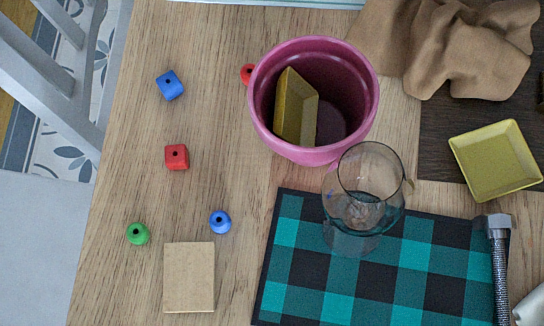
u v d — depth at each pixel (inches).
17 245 43.87
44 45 68.83
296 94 31.77
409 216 31.31
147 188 32.50
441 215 31.25
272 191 32.14
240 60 34.39
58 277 43.07
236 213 31.89
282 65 30.21
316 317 30.09
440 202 31.57
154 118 33.63
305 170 32.39
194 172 32.63
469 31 30.57
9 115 66.62
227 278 30.95
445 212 31.41
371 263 30.72
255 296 30.63
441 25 31.56
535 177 31.10
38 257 43.55
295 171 32.40
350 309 30.12
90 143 42.61
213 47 34.70
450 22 31.58
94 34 44.18
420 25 32.40
